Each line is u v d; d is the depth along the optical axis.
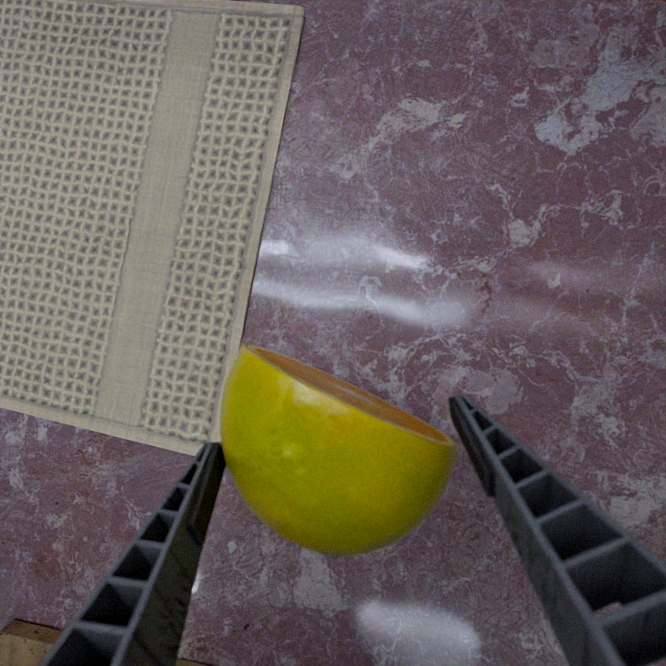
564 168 0.243
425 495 0.109
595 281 0.239
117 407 0.273
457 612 0.245
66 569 0.278
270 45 0.265
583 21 0.244
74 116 0.282
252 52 0.267
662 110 0.237
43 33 0.287
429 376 0.250
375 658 0.250
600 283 0.239
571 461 0.239
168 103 0.274
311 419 0.100
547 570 0.075
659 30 0.238
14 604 0.283
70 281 0.280
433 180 0.253
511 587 0.241
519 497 0.086
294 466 0.102
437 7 0.255
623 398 0.236
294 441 0.101
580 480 0.238
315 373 0.148
